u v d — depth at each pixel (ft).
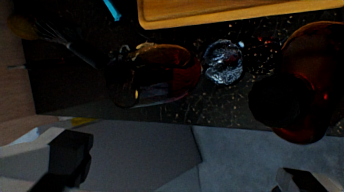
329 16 1.065
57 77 2.657
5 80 2.950
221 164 5.187
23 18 2.550
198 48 1.491
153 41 1.712
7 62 2.968
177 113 1.680
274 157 4.464
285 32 1.180
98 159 4.007
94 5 2.058
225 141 5.038
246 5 1.221
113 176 4.085
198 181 5.661
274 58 1.229
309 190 0.279
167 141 4.981
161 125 4.999
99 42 2.100
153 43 1.715
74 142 0.296
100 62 2.080
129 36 1.856
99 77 2.183
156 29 1.677
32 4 2.734
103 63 2.113
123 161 4.266
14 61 3.017
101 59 2.122
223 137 5.052
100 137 4.128
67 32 2.386
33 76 3.024
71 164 0.285
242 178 4.930
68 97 2.581
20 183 0.169
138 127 4.643
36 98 3.073
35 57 2.905
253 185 4.806
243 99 1.363
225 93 1.426
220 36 1.389
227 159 5.080
